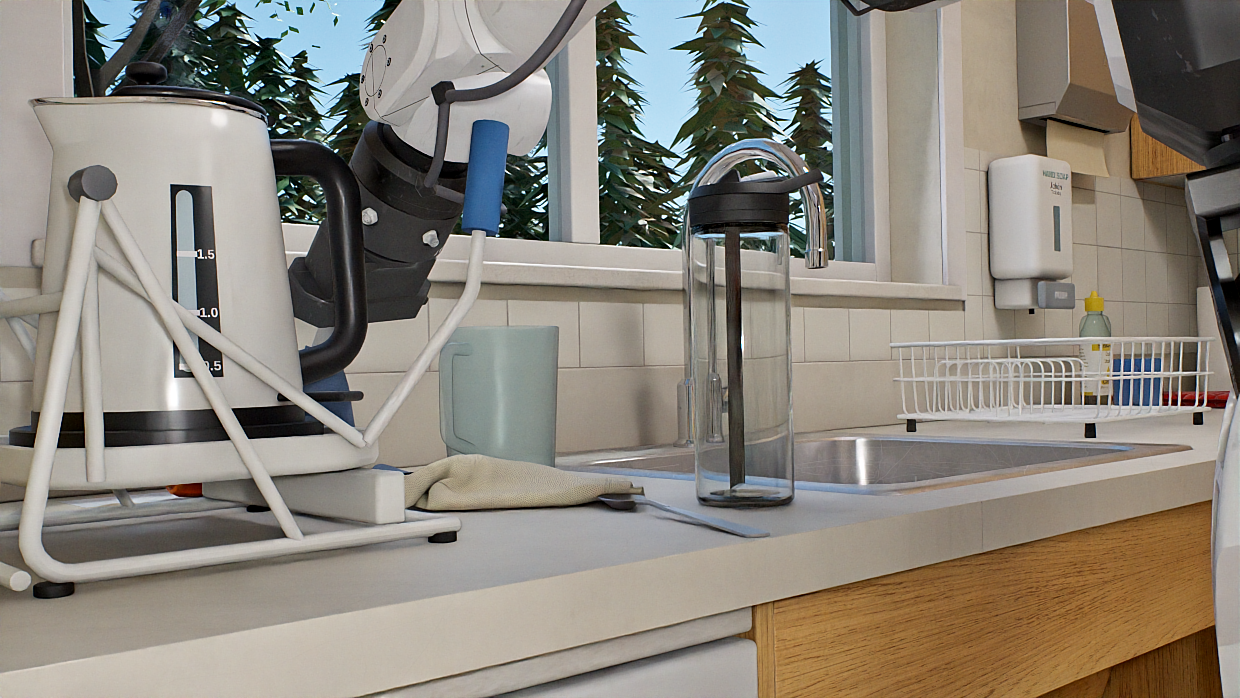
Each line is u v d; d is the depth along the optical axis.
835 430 1.766
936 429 1.741
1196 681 1.494
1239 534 0.710
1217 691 1.476
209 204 0.695
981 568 0.948
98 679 0.456
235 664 0.493
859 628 0.838
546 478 0.945
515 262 1.527
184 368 0.676
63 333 0.584
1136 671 1.549
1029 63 2.173
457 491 0.911
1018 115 2.190
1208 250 0.763
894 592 0.868
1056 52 2.135
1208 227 0.751
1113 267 2.427
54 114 0.692
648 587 0.652
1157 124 0.793
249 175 0.720
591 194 1.617
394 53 0.784
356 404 1.231
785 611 0.785
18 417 1.013
